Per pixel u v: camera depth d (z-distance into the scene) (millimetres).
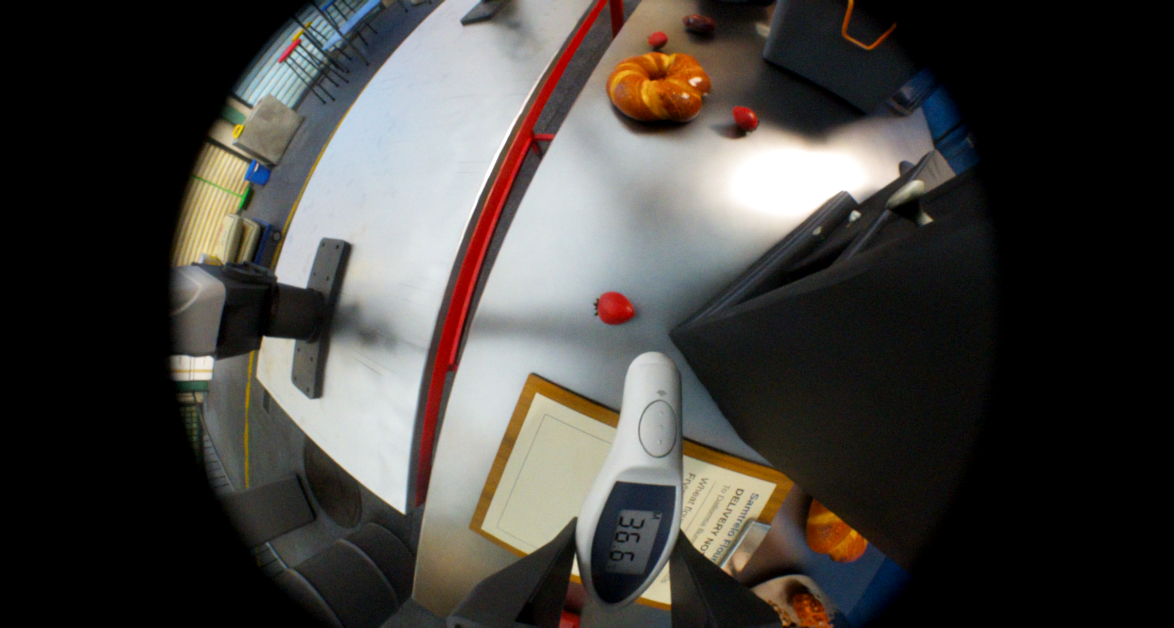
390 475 205
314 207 278
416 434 213
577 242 220
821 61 179
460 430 212
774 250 189
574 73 1153
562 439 196
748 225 204
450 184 237
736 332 80
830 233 173
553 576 78
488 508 195
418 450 217
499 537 189
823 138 205
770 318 56
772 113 216
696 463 181
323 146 1457
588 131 236
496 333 219
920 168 81
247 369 1280
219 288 100
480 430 209
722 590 59
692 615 58
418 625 838
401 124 270
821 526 138
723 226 207
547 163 235
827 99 210
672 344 200
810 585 128
